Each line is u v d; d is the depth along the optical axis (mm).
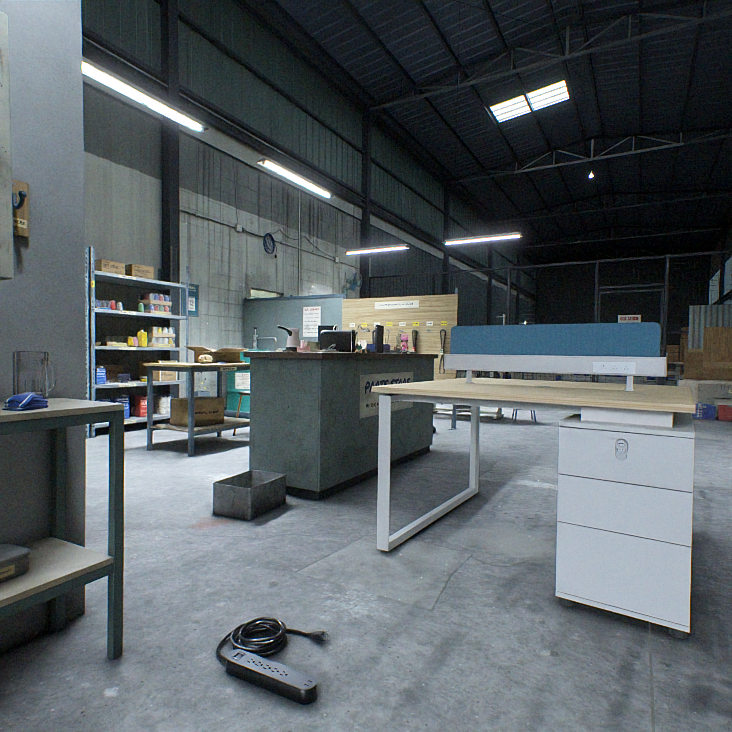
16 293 1475
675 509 1585
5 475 1464
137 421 5435
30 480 1524
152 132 6086
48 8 1539
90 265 4936
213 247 6979
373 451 3542
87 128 5391
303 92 8696
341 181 9656
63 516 1584
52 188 1556
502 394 1876
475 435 3135
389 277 10711
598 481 1703
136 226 5923
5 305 1451
